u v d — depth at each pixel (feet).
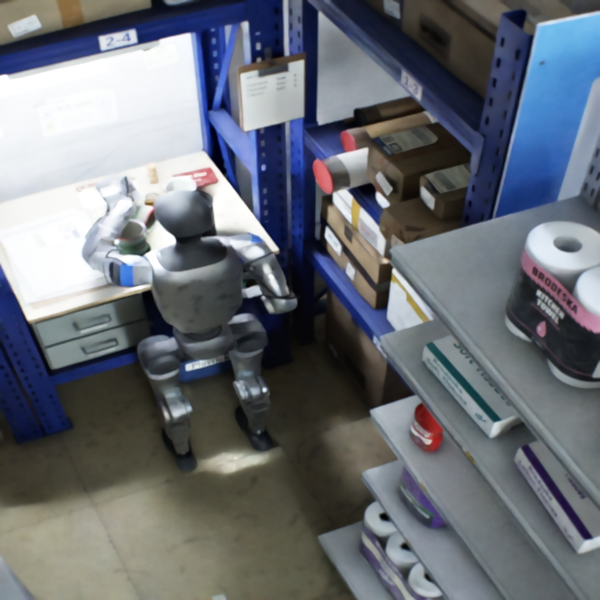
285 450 10.661
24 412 10.388
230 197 9.413
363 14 6.910
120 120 9.503
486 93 5.677
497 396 6.004
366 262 9.036
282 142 8.416
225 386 11.241
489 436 6.024
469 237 5.873
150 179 9.523
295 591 9.542
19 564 9.731
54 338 9.544
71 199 9.417
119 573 9.675
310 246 9.993
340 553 9.250
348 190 8.318
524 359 5.256
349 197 8.851
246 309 10.529
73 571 9.685
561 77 5.347
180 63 9.199
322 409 11.021
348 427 10.856
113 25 6.848
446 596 7.790
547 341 5.080
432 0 6.214
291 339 11.696
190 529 10.016
